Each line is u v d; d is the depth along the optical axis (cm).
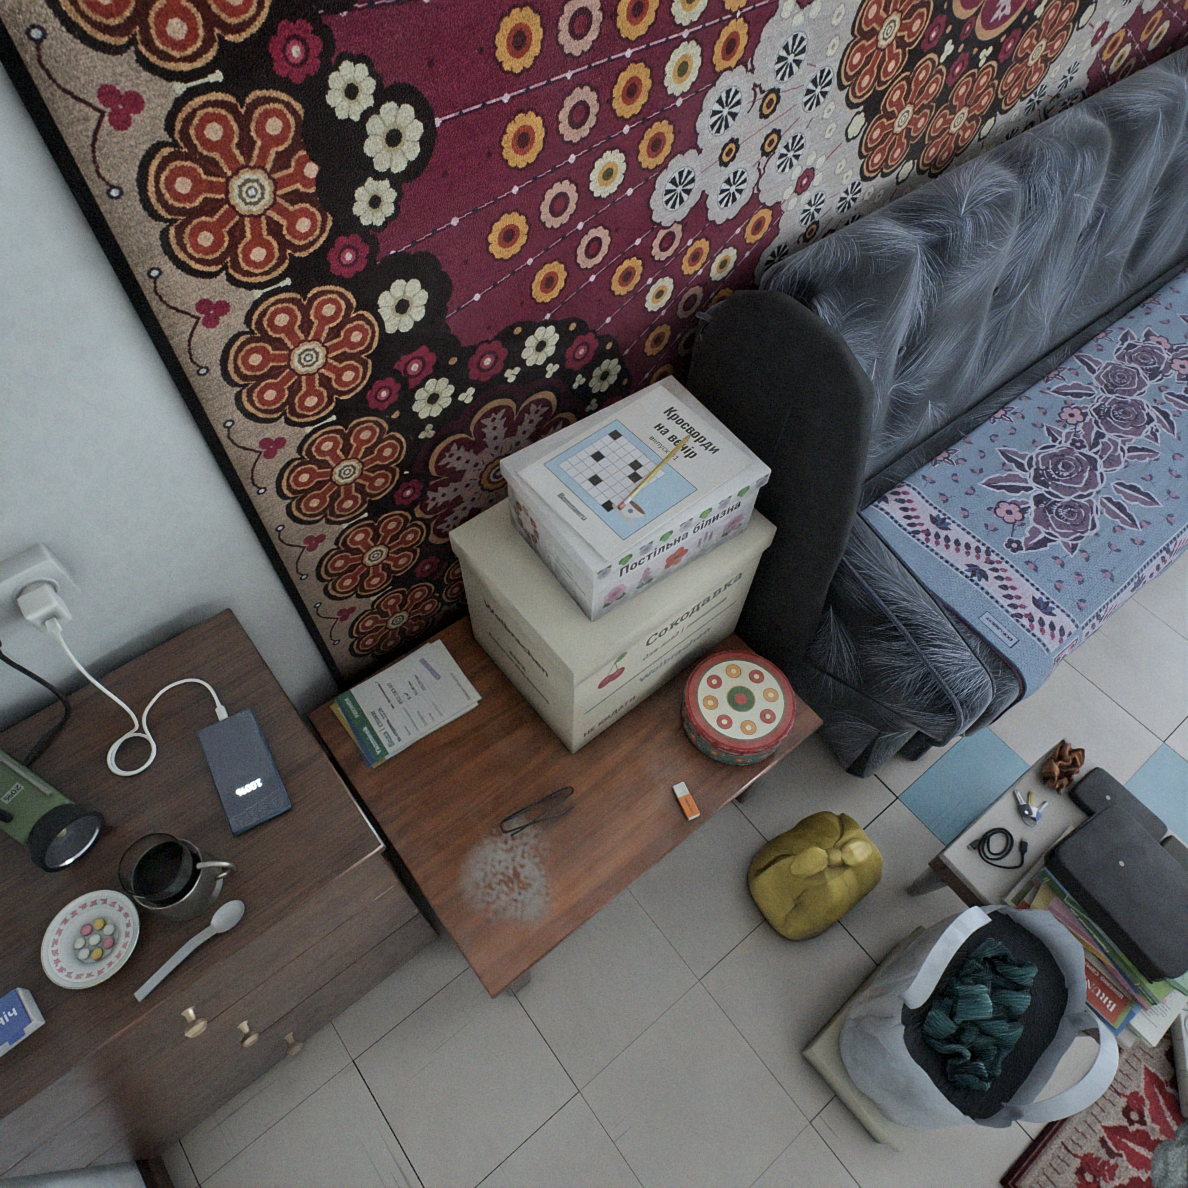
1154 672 200.5
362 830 100.8
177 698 109.3
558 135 100.2
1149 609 210.2
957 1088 119.9
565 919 128.1
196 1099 127.7
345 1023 154.8
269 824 100.8
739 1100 150.2
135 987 90.8
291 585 127.0
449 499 137.5
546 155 101.1
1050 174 157.6
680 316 143.4
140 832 99.8
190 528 107.3
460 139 92.2
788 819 178.2
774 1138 147.3
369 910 117.5
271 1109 147.2
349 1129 146.0
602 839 134.9
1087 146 161.5
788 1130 148.0
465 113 90.4
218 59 71.6
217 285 85.7
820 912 151.0
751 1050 154.5
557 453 115.4
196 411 94.5
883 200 159.7
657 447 116.6
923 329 159.2
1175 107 173.5
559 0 88.1
